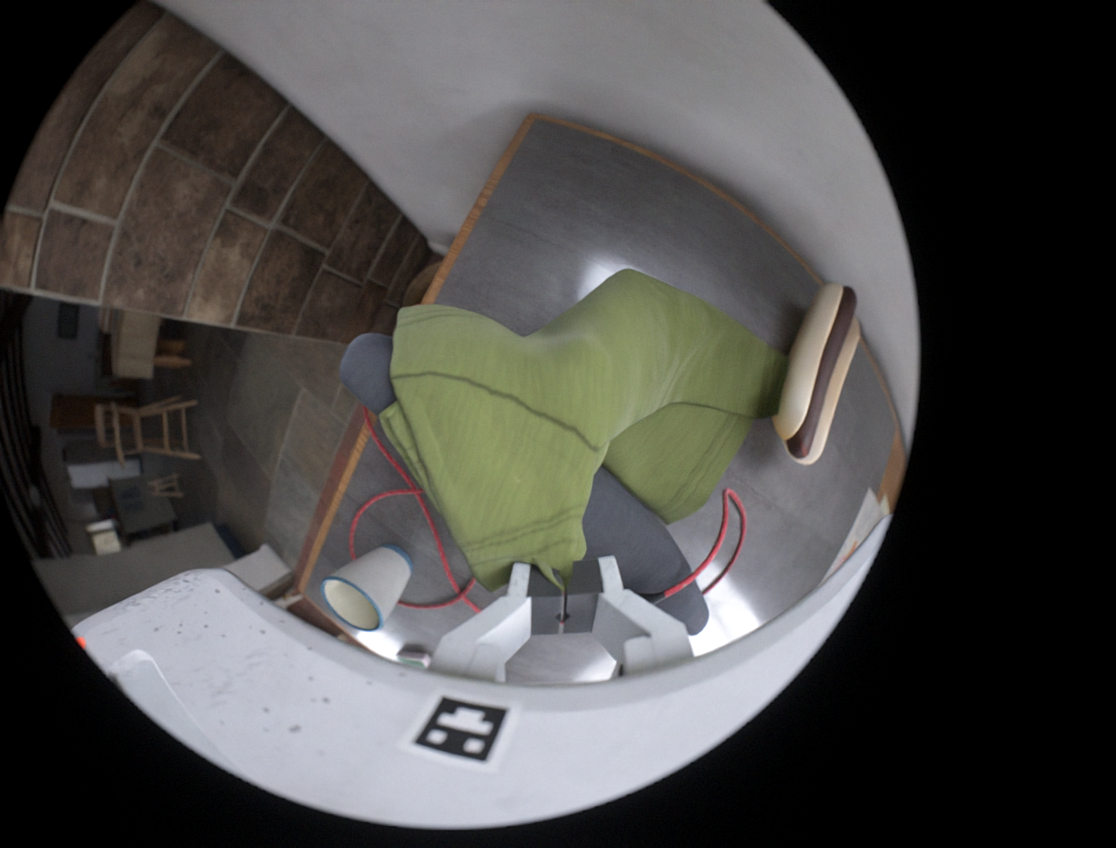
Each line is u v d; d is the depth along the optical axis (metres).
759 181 0.105
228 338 1.484
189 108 0.177
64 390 1.338
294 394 1.220
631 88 0.124
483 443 0.081
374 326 0.931
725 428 0.121
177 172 0.227
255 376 1.343
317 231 0.548
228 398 1.448
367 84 0.250
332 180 0.506
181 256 0.307
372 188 0.622
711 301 0.133
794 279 0.100
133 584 0.466
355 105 0.306
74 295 0.134
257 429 1.318
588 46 0.107
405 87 0.242
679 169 0.140
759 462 0.108
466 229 0.193
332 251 0.627
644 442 0.141
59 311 1.087
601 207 0.161
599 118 0.177
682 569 0.071
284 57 0.195
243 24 0.109
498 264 0.182
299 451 1.192
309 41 0.167
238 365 1.419
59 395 1.211
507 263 0.180
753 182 0.111
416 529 0.188
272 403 1.277
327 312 0.710
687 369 0.128
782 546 0.078
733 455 0.113
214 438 1.518
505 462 0.079
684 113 0.112
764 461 0.106
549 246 0.172
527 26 0.111
